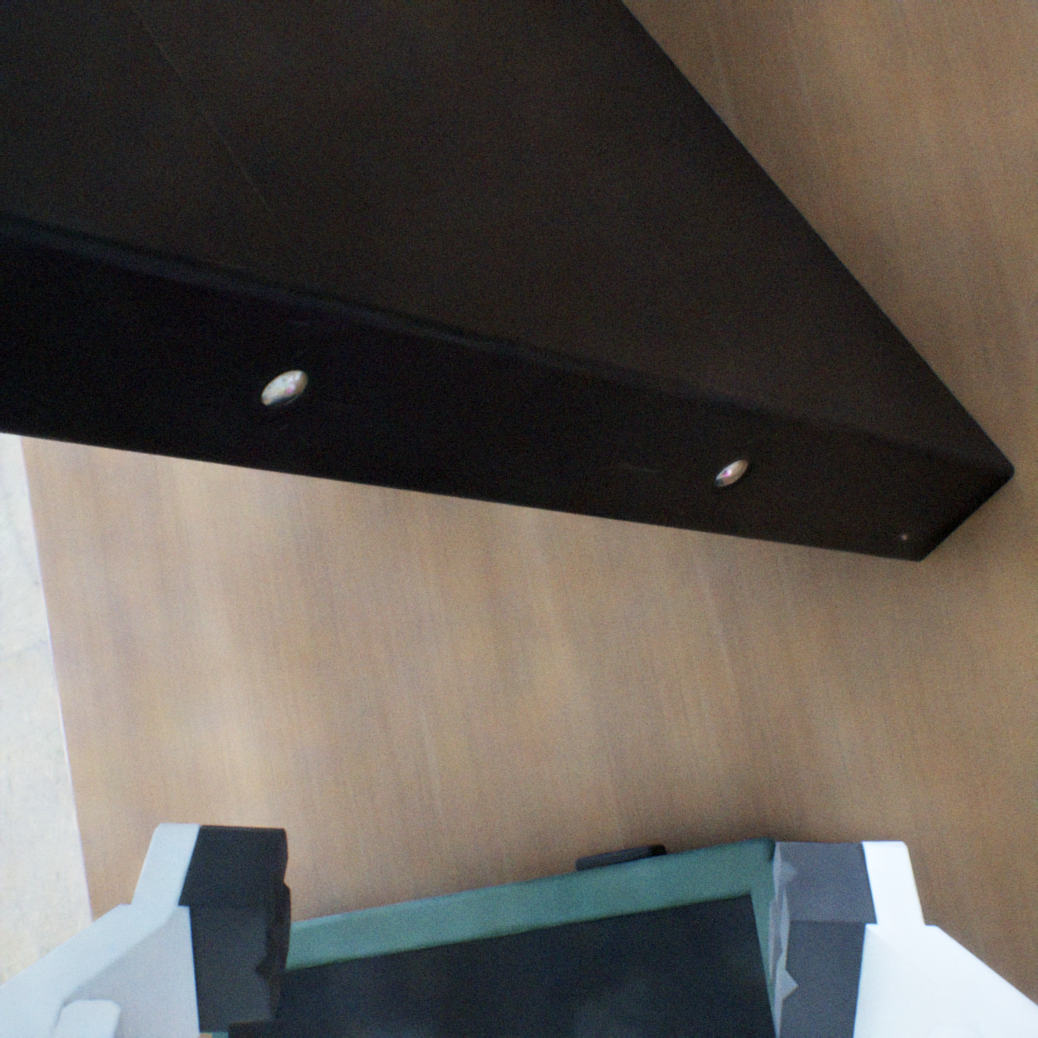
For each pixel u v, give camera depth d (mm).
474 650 519
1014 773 435
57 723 1711
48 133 239
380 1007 511
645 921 468
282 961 240
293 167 283
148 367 250
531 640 509
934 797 445
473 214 320
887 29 465
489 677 516
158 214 244
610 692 495
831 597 463
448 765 521
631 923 471
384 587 538
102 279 233
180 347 250
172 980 223
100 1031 203
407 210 302
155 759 581
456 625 523
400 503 537
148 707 584
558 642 505
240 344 256
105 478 602
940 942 218
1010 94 447
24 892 1719
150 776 582
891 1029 221
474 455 309
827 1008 227
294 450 282
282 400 269
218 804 566
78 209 231
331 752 544
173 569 583
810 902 224
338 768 542
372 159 307
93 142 246
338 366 271
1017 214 444
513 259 318
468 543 523
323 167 291
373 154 309
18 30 254
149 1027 222
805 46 477
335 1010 519
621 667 494
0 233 218
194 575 578
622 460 336
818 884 227
